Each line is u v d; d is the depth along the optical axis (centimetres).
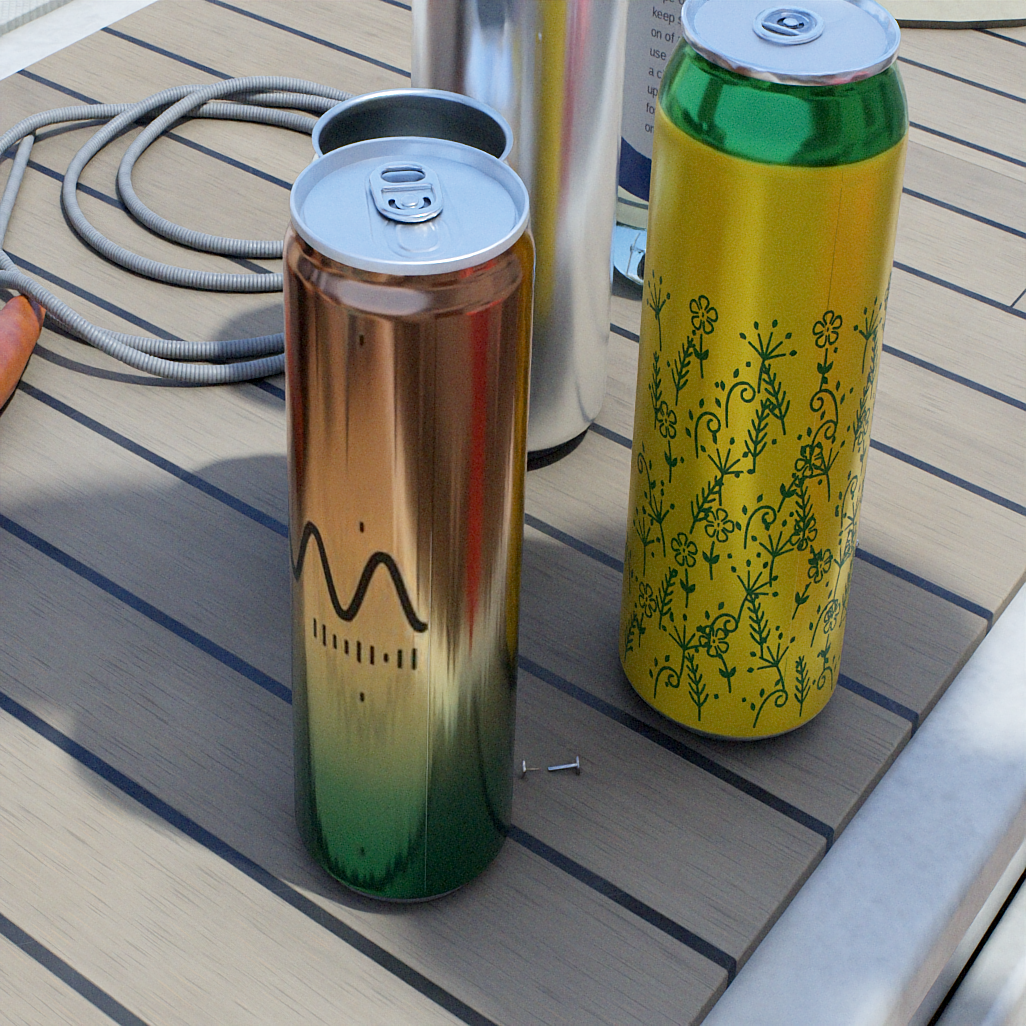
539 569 60.2
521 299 43.2
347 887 50.2
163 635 57.7
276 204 77.1
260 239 75.1
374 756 47.3
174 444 64.9
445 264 41.6
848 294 47.8
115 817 52.1
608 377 68.2
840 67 45.9
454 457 43.6
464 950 48.9
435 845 48.6
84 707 55.3
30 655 57.0
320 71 86.2
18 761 53.7
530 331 44.4
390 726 46.8
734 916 49.8
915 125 83.2
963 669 57.9
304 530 45.8
